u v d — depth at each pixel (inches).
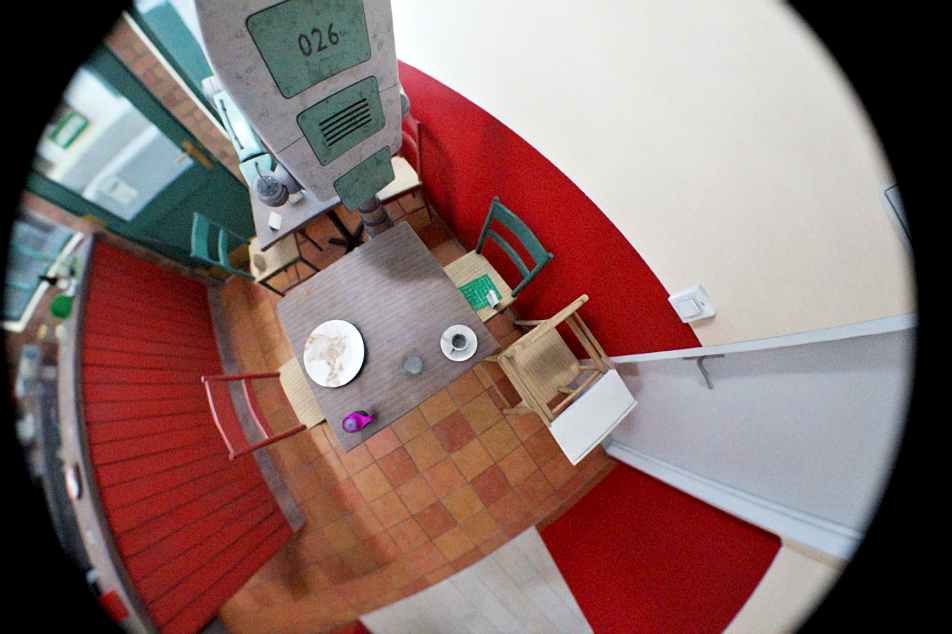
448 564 44.45
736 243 10.84
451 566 44.31
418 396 28.44
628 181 16.26
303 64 10.32
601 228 22.18
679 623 12.34
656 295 20.13
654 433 35.92
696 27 5.21
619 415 28.17
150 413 25.26
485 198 39.79
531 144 23.02
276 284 62.59
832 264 5.45
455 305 31.79
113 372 20.85
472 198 44.01
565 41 11.74
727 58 5.17
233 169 38.24
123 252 28.63
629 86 10.92
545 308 44.35
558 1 9.42
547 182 24.95
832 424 7.82
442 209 63.01
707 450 24.37
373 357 29.50
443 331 30.77
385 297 31.75
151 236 33.36
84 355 16.26
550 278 36.97
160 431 25.68
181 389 34.51
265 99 10.44
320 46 10.00
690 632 10.55
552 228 29.40
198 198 37.27
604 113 13.98
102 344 20.14
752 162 7.44
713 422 22.04
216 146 31.48
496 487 50.63
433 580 42.91
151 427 24.29
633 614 17.11
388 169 27.45
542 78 15.92
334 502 47.58
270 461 48.49
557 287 36.60
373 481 49.84
